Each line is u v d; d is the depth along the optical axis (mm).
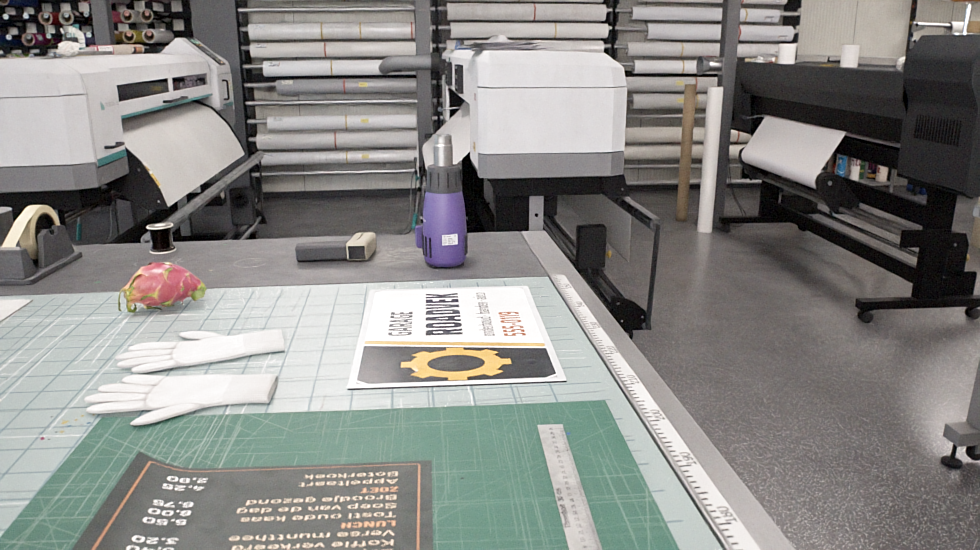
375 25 6192
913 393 2930
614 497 708
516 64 2749
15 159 2619
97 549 607
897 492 2268
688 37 6537
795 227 5692
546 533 655
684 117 5649
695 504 708
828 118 4217
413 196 6863
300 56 6222
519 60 2753
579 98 2811
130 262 1501
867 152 3903
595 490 720
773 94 4880
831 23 6954
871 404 2844
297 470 753
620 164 2940
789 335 3543
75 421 853
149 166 3144
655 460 778
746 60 5244
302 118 6355
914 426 2670
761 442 2577
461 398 918
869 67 4111
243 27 6108
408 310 1215
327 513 683
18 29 6103
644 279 4408
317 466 760
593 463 767
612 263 4734
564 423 850
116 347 1070
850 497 2248
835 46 7024
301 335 1117
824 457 2475
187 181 3493
